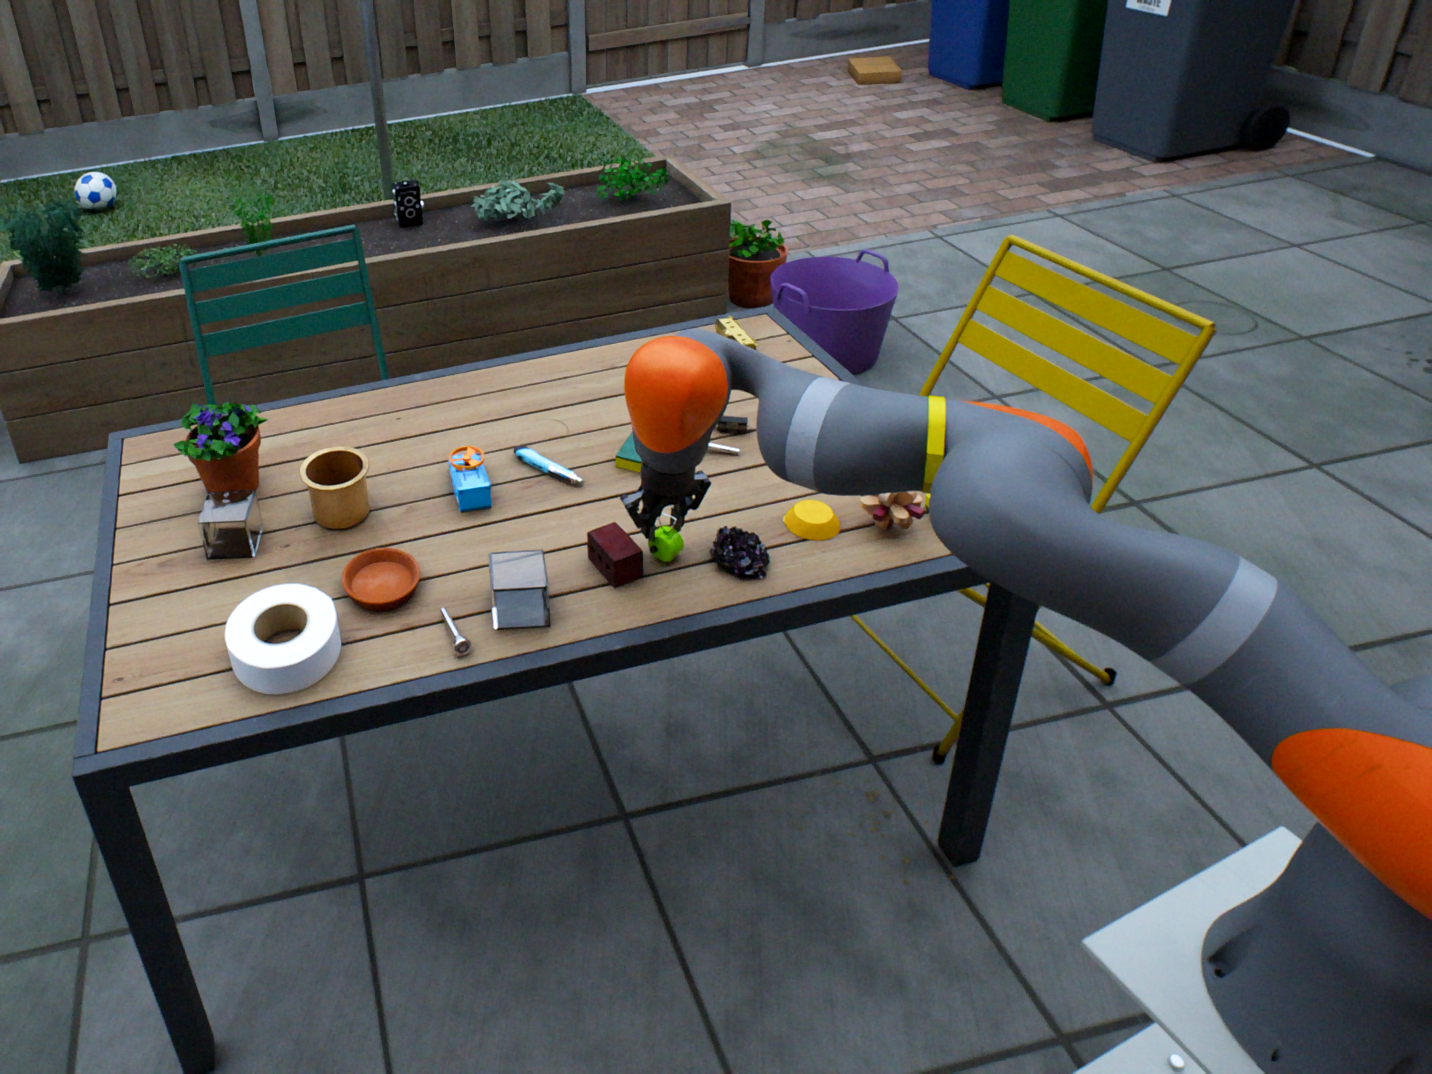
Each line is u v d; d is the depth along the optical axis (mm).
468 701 1393
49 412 3178
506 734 2157
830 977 1675
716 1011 1648
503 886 1866
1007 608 1539
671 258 3318
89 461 3213
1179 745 1977
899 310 3517
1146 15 4255
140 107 5721
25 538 2905
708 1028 1629
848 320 3074
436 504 1719
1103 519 1007
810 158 4828
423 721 2208
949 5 5446
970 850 1795
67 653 2493
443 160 5309
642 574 1517
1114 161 4441
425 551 1620
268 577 1604
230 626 1444
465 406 1971
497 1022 1666
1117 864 1789
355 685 1395
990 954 1682
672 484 1423
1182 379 1723
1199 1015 1087
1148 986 1116
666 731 2121
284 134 5934
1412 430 2706
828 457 1162
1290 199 3950
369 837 1980
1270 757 938
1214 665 954
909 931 1726
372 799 2053
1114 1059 1525
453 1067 1615
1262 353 3080
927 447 1140
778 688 2188
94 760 1330
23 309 3206
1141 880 1761
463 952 1770
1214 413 2855
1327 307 3264
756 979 1684
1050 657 2189
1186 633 963
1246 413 2838
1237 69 4201
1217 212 3922
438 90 5975
